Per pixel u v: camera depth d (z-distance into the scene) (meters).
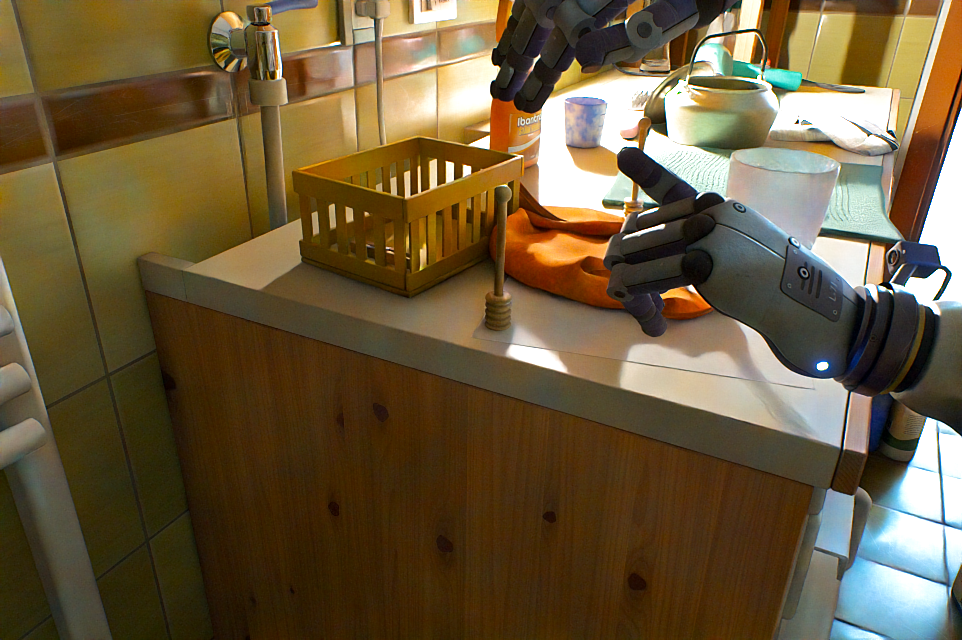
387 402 0.599
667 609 0.547
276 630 0.823
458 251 0.646
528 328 0.564
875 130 1.127
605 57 0.356
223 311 0.649
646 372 0.509
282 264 0.667
